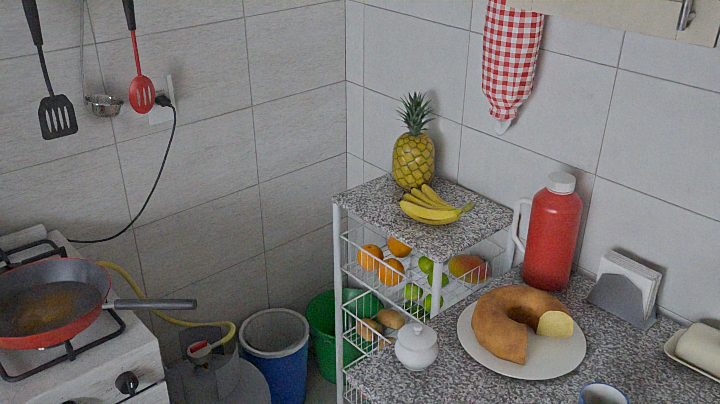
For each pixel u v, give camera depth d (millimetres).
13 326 1201
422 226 1633
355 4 1935
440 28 1714
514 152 1661
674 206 1385
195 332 1862
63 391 1144
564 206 1434
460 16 1652
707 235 1352
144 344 1226
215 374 1711
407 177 1756
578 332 1397
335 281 1899
